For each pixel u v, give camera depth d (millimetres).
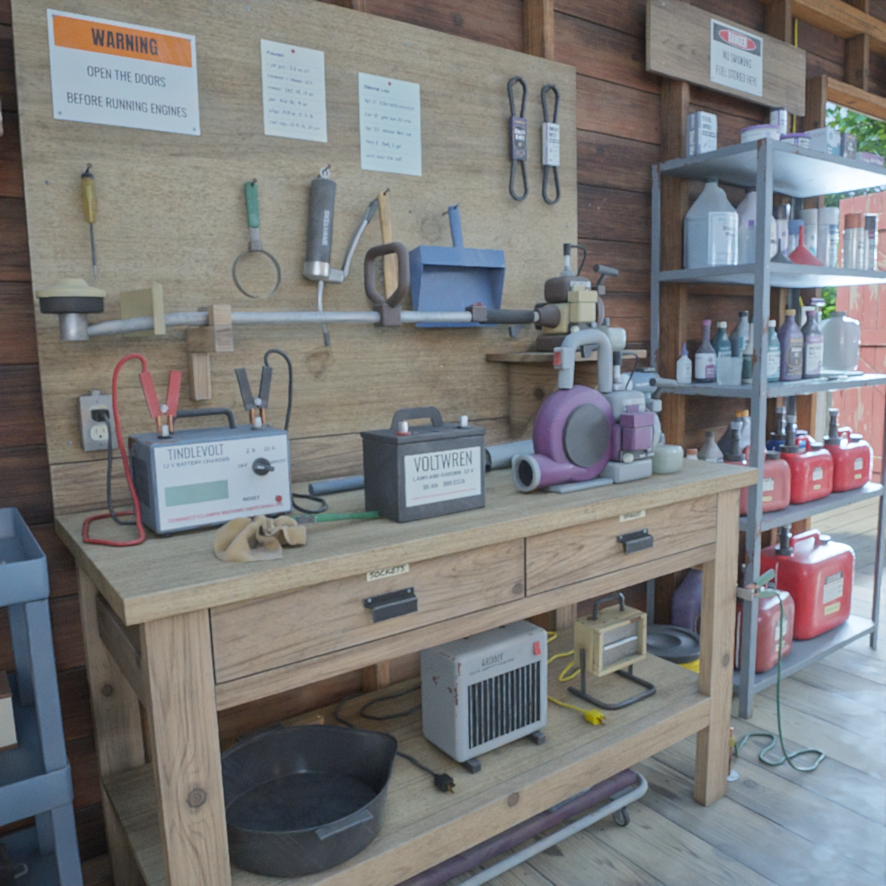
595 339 1610
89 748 1641
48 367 1430
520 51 2130
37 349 1504
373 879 1286
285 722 1753
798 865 1639
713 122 2345
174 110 1512
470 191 1957
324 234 1664
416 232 1875
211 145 1564
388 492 1355
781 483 2326
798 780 1958
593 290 2009
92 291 1290
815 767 2003
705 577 1800
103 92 1432
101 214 1456
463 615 1344
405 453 1324
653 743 1706
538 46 2087
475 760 1538
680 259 2493
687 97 2431
